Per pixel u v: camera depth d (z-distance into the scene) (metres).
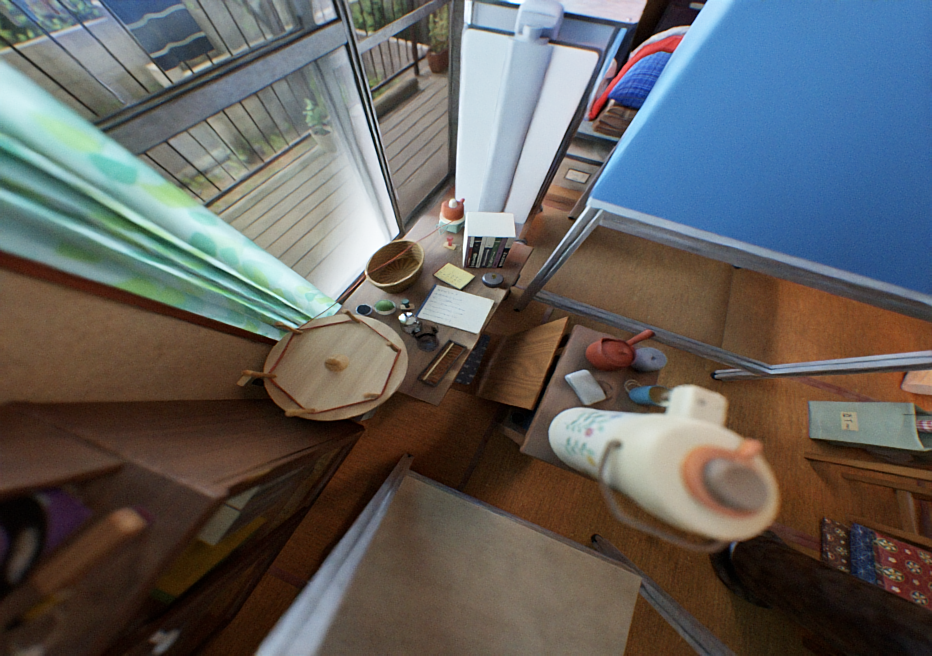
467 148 0.831
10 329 0.337
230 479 0.365
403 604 0.616
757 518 0.281
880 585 0.749
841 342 1.228
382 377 0.643
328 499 0.883
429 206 1.470
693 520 0.279
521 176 0.873
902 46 0.251
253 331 0.715
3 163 0.296
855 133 0.314
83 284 0.366
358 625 0.598
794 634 0.796
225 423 0.542
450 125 1.273
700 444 0.307
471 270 0.885
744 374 0.995
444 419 1.006
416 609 0.613
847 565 0.832
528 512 0.894
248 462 0.425
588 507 0.908
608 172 0.466
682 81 0.326
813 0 0.246
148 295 0.461
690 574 0.845
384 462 0.936
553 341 0.737
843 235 0.420
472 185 0.966
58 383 0.406
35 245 0.328
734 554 0.828
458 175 0.941
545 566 0.657
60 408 0.381
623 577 0.655
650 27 2.072
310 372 0.640
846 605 0.606
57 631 0.261
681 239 0.556
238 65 0.461
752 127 0.341
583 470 0.464
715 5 0.384
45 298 0.349
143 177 0.394
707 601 0.819
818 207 0.397
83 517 0.296
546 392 0.622
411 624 0.602
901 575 0.737
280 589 0.785
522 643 0.598
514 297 1.249
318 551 0.826
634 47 2.200
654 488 0.294
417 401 1.030
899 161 0.322
